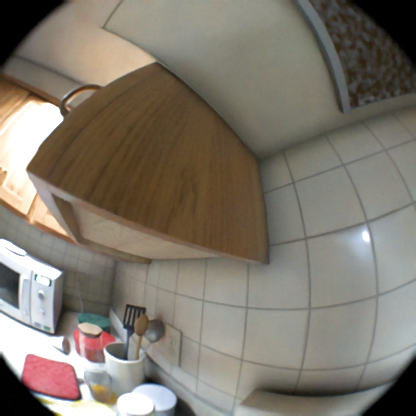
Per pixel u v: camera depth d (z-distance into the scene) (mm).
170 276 388
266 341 157
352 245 131
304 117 196
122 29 65
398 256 65
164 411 81
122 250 411
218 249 130
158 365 262
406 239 59
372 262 98
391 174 93
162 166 105
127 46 407
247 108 208
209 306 260
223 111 219
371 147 127
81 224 190
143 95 104
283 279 190
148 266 506
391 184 93
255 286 217
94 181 64
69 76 420
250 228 191
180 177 117
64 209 92
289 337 138
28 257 302
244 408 60
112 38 309
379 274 83
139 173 88
